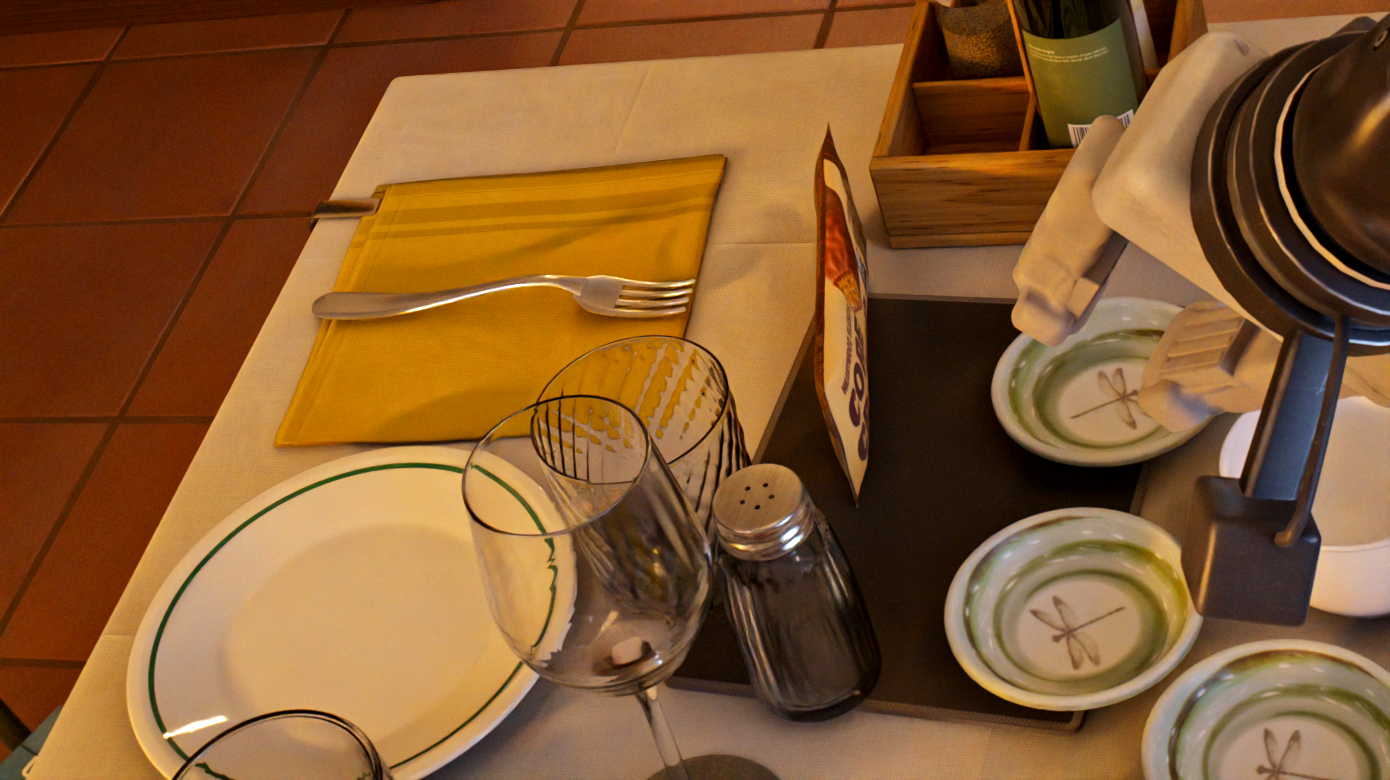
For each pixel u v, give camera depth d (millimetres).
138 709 1083
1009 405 1069
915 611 1019
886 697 989
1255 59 588
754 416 1142
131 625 1152
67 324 2676
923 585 1029
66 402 2568
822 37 2695
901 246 1202
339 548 1143
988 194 1168
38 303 2723
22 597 2352
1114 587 988
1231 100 572
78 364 2614
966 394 1110
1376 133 508
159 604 1132
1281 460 557
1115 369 1083
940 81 1227
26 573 2377
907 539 1052
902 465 1087
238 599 1134
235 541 1155
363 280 1306
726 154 1305
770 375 1161
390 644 1085
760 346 1179
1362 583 919
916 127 1233
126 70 3066
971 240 1188
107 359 2606
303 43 2992
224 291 2643
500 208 1322
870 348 1151
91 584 2337
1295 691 925
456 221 1324
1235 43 589
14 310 2726
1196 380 678
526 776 1014
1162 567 981
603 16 2851
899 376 1131
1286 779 900
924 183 1176
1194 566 556
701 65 1376
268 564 1145
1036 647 976
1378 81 510
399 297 1273
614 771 1003
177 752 1057
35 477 2488
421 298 1265
